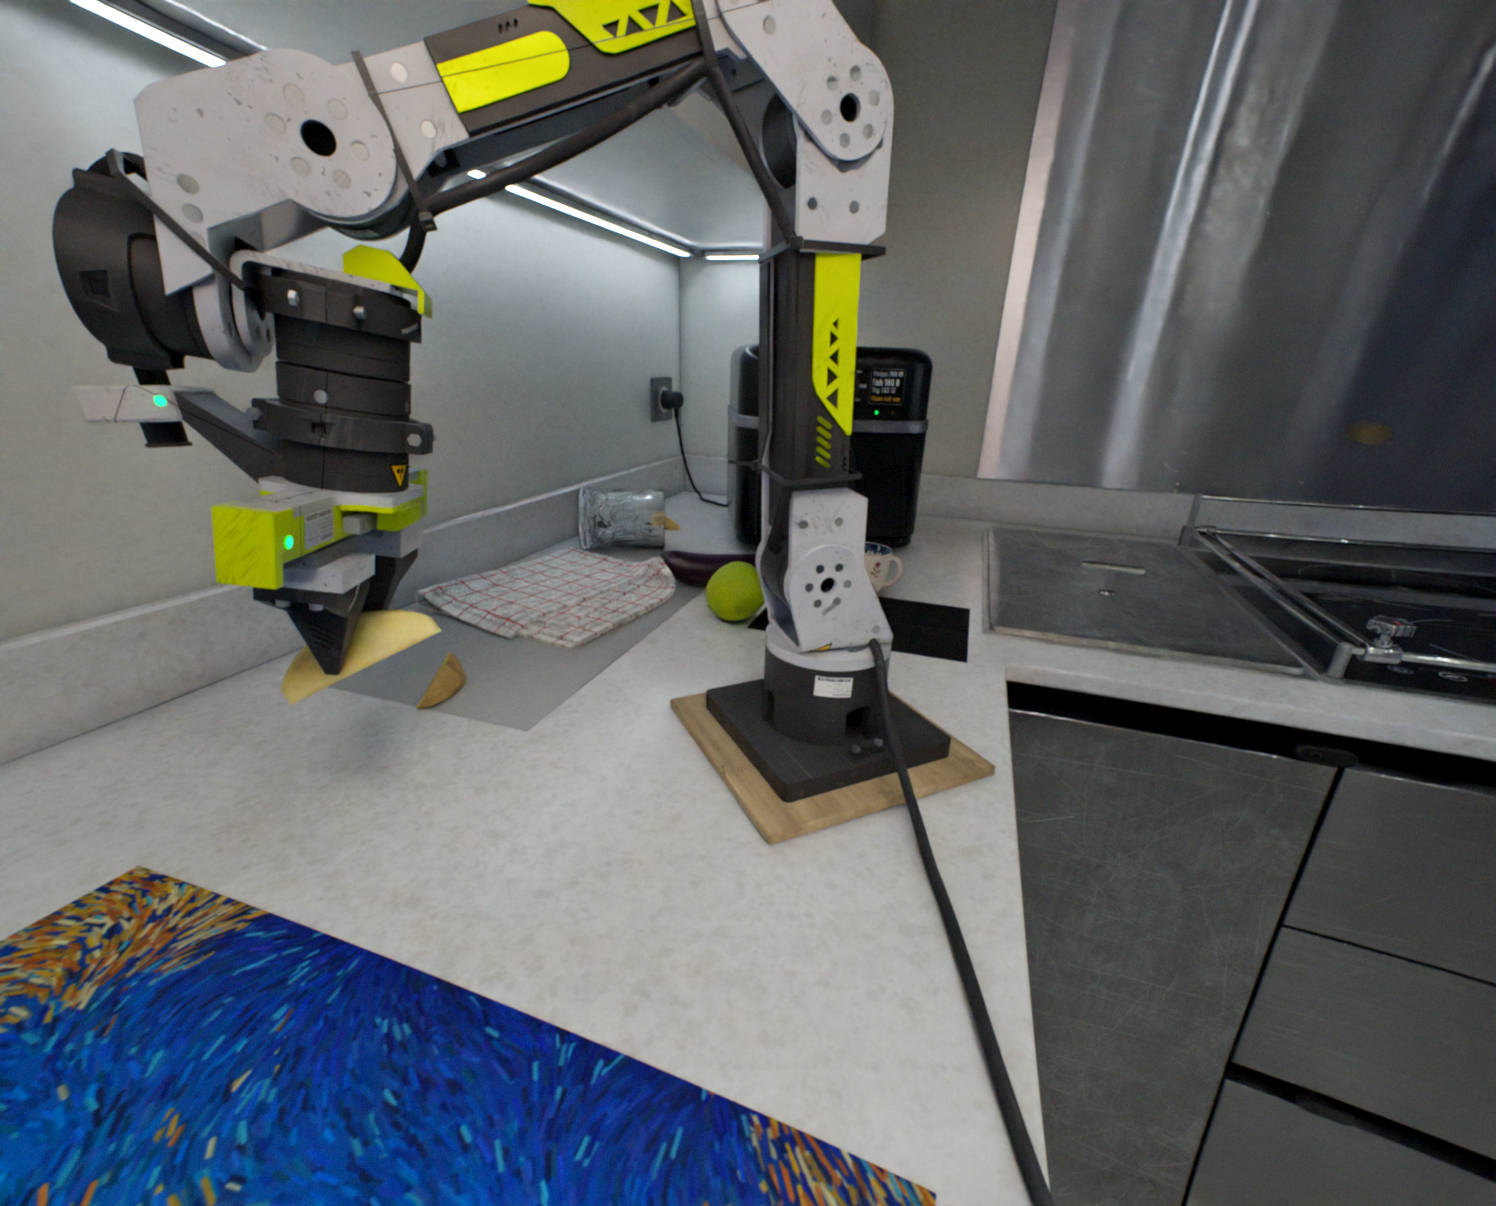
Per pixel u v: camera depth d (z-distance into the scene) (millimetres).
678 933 345
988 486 1265
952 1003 313
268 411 322
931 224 1168
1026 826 734
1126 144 1052
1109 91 1040
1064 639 723
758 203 854
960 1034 299
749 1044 291
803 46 327
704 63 311
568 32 297
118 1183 248
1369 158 983
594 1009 304
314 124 285
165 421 322
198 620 561
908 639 721
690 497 1407
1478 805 595
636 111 306
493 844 402
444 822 420
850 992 316
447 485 818
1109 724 672
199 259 283
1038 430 1217
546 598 756
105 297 284
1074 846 724
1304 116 988
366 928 343
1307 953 683
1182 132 1029
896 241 1194
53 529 484
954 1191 246
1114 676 651
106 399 315
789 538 427
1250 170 1020
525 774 469
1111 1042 790
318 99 278
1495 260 982
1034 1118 269
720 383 1379
